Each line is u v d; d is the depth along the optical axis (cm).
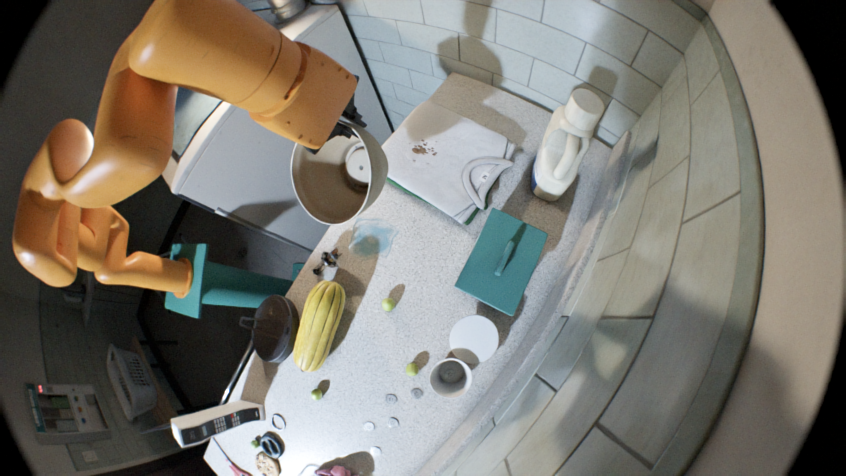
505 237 44.2
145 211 154.9
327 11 56.7
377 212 59.2
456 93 63.0
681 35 17.5
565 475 13.7
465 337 45.8
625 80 35.8
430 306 52.8
